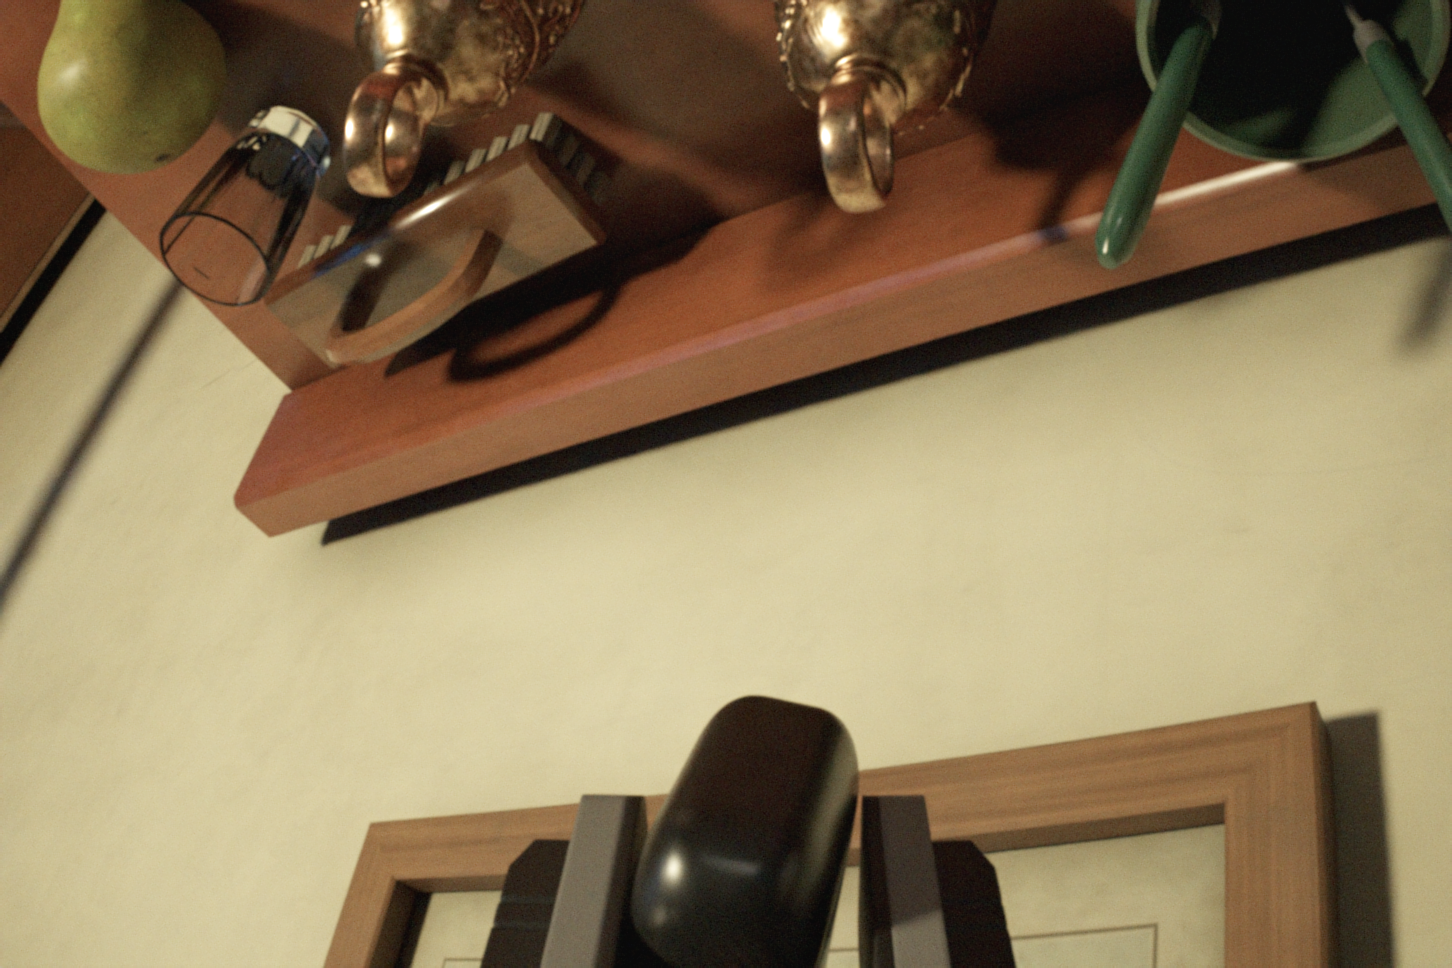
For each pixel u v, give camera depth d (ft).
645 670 1.436
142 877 1.710
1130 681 1.106
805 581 1.392
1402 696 0.957
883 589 1.326
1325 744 0.938
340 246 1.638
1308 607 1.053
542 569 1.648
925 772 1.076
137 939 1.628
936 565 1.308
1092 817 0.971
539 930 0.419
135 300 3.466
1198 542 1.155
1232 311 1.302
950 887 0.438
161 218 1.766
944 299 1.352
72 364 3.455
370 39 1.244
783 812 0.403
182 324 3.072
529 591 1.635
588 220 1.516
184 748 1.853
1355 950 0.858
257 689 1.840
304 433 1.878
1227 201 1.189
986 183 1.371
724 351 1.466
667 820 0.402
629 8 1.402
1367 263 1.241
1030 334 1.443
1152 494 1.217
